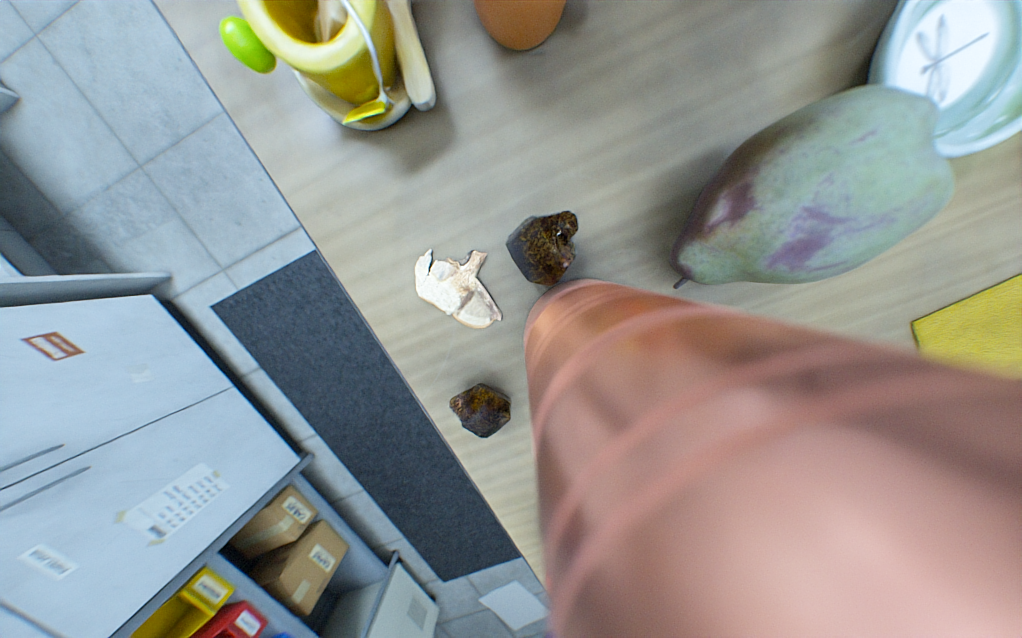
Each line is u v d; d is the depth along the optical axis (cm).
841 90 12.4
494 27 10.6
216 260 100.5
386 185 13.4
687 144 13.0
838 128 7.6
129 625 67.9
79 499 67.0
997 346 16.3
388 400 119.5
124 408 79.5
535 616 169.1
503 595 162.6
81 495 67.4
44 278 74.4
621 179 13.4
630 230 14.2
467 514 141.4
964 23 11.0
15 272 72.0
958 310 15.6
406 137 12.8
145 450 79.9
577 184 13.5
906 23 9.8
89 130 87.4
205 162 90.5
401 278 14.9
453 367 16.6
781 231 9.0
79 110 85.7
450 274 14.4
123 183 92.3
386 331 15.9
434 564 153.5
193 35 11.6
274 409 120.9
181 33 11.6
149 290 103.8
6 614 54.5
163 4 11.3
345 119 10.7
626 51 11.9
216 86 12.1
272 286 103.3
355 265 14.7
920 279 15.1
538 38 11.1
